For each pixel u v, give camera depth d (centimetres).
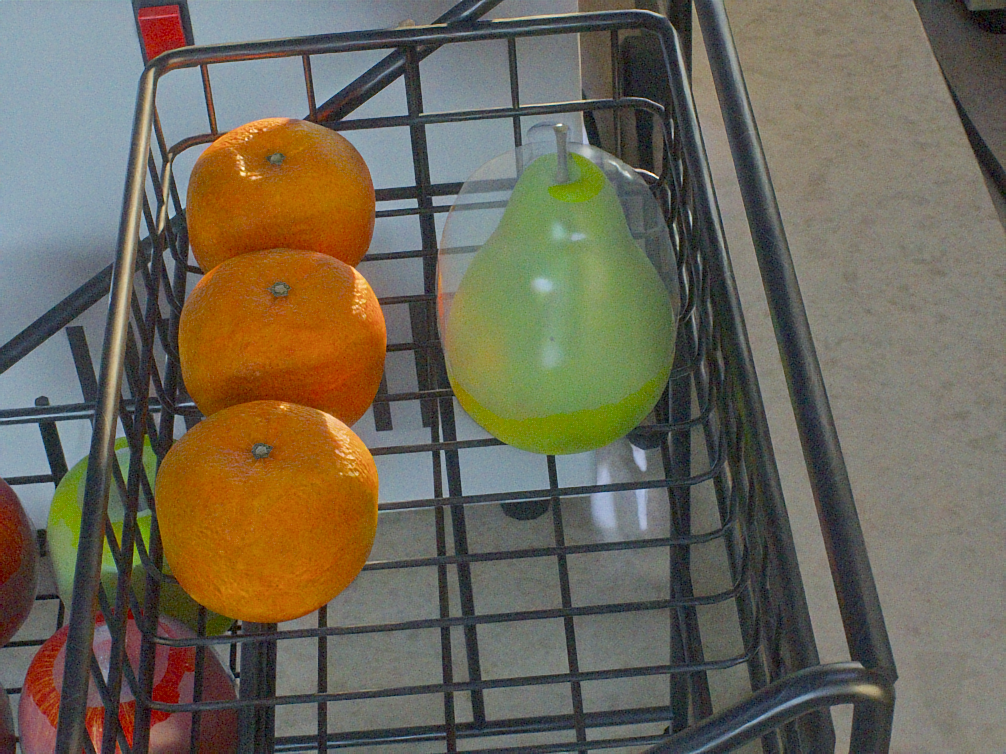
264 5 80.7
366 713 95.4
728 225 85.5
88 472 51.3
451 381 57.8
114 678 50.3
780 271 48.4
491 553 56.5
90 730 63.9
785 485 74.2
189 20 80.8
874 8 97.1
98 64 82.1
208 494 52.7
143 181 60.4
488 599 100.2
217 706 53.1
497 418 56.9
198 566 53.0
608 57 134.3
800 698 39.5
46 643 66.7
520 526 103.7
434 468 59.4
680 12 65.7
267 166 63.2
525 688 96.0
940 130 89.6
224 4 80.6
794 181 87.5
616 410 56.2
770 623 50.4
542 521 103.9
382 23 81.6
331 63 82.8
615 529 103.2
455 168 86.7
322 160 63.0
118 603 52.1
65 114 83.6
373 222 64.8
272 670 73.2
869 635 40.1
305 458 53.4
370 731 90.5
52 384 93.6
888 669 39.6
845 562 41.6
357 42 65.1
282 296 58.5
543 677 53.2
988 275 82.2
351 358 57.9
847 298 81.6
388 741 90.3
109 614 50.5
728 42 55.8
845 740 65.6
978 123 126.7
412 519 104.5
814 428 44.5
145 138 61.8
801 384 45.6
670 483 58.2
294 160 63.2
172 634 66.6
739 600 54.7
